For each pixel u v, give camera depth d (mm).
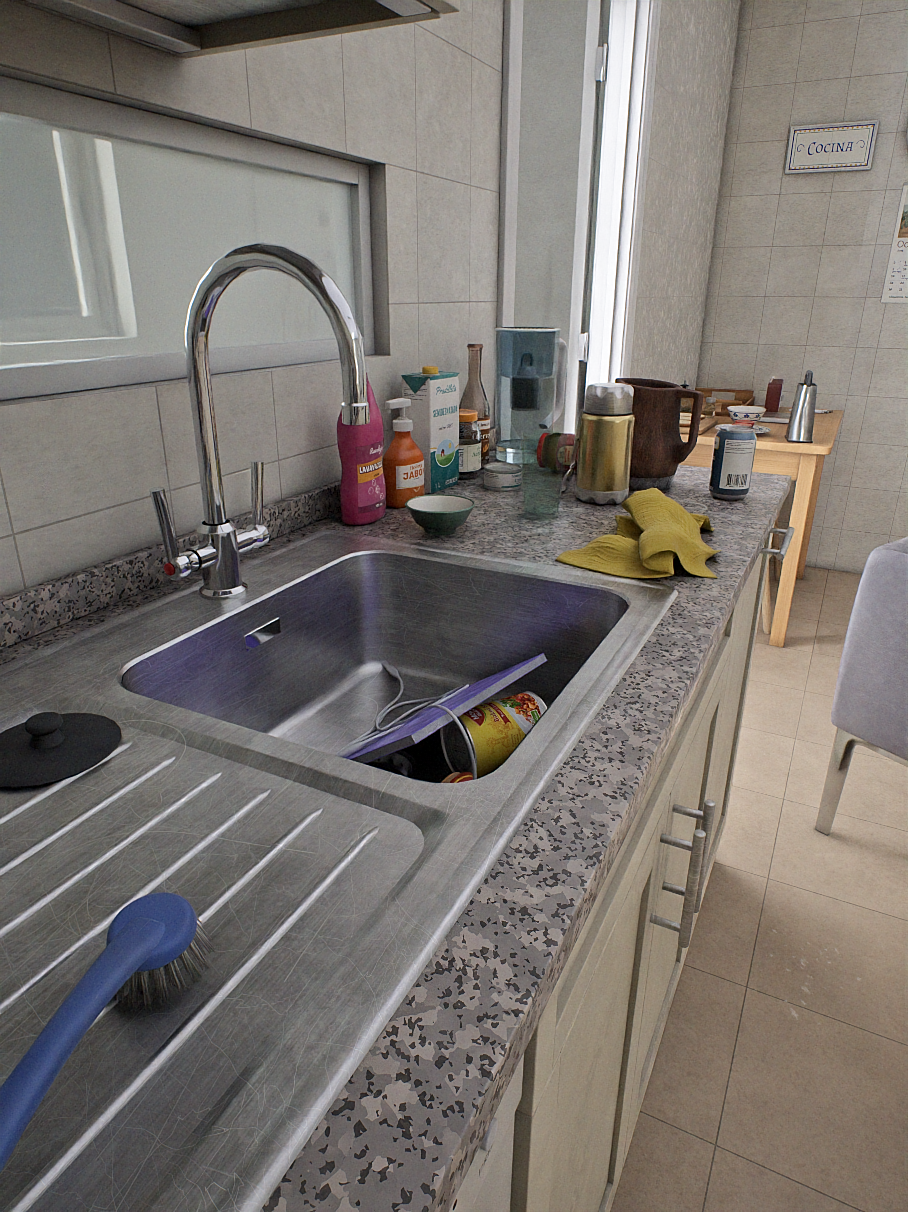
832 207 3218
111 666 711
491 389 1668
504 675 853
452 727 843
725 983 1483
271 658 902
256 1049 361
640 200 2331
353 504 1126
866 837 1882
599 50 2231
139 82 792
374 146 1157
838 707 1768
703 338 3606
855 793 2047
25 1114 302
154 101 812
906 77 2977
